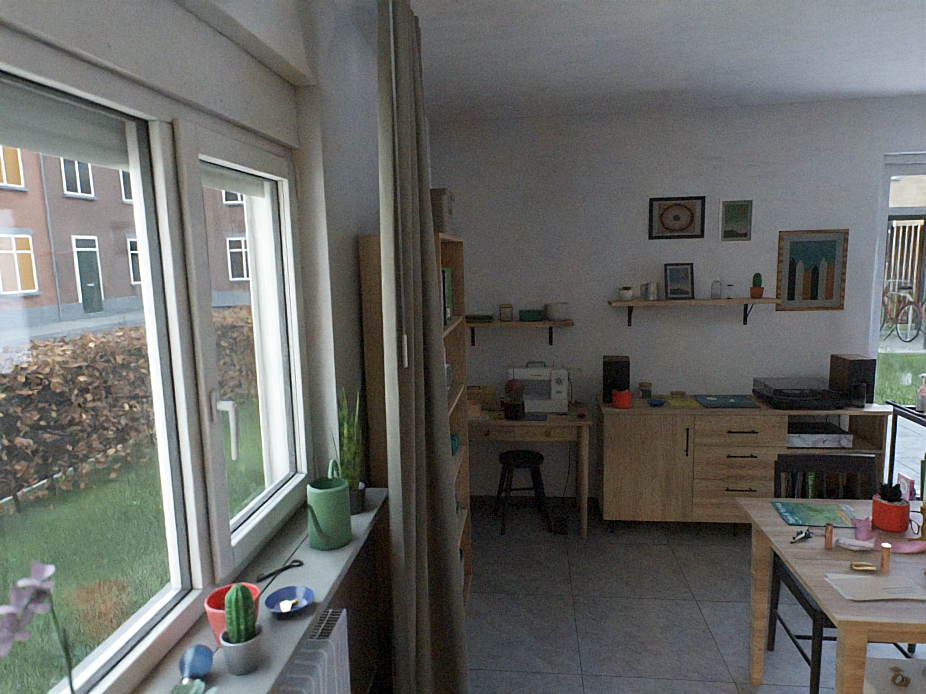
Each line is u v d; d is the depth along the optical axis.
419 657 2.126
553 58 2.804
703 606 3.094
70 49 1.015
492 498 4.384
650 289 3.922
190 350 1.382
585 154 3.983
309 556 1.687
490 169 4.061
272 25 1.607
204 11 1.359
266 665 1.242
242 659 1.206
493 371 4.257
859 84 3.432
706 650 2.758
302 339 1.990
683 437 3.716
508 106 3.695
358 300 2.368
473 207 4.109
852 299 3.940
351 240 2.284
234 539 1.559
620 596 3.199
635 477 3.783
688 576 3.378
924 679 1.885
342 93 2.195
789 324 4.003
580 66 2.937
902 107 3.751
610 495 3.817
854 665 1.752
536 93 3.411
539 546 3.761
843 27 2.522
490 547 3.764
